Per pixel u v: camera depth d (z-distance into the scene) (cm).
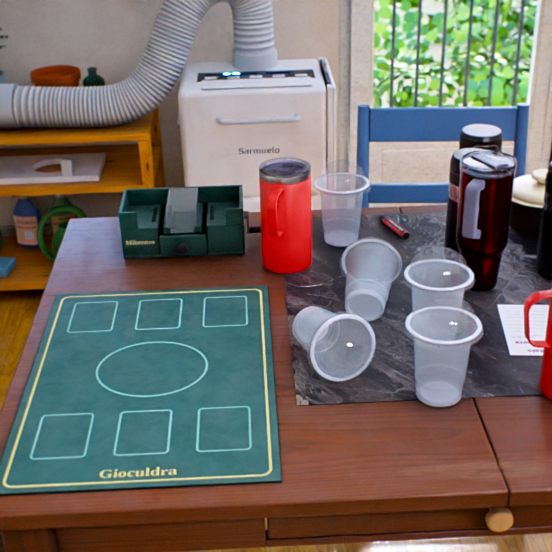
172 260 166.5
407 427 122.9
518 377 132.3
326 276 159.8
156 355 138.8
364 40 306.3
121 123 284.9
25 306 306.9
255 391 130.2
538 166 330.7
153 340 142.5
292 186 153.0
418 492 111.9
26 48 306.8
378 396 128.9
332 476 114.7
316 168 281.6
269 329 144.6
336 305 151.1
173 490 113.0
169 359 137.8
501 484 112.8
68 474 115.5
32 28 303.8
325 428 123.1
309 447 119.7
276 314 149.2
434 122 208.6
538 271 158.1
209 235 165.7
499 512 115.9
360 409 126.6
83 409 127.3
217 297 153.8
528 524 120.8
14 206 333.4
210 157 278.3
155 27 277.5
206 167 279.7
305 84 270.4
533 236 170.4
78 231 177.9
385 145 325.2
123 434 122.3
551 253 154.3
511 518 116.3
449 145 326.3
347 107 321.3
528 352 137.6
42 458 118.4
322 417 125.2
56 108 278.9
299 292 155.1
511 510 119.5
